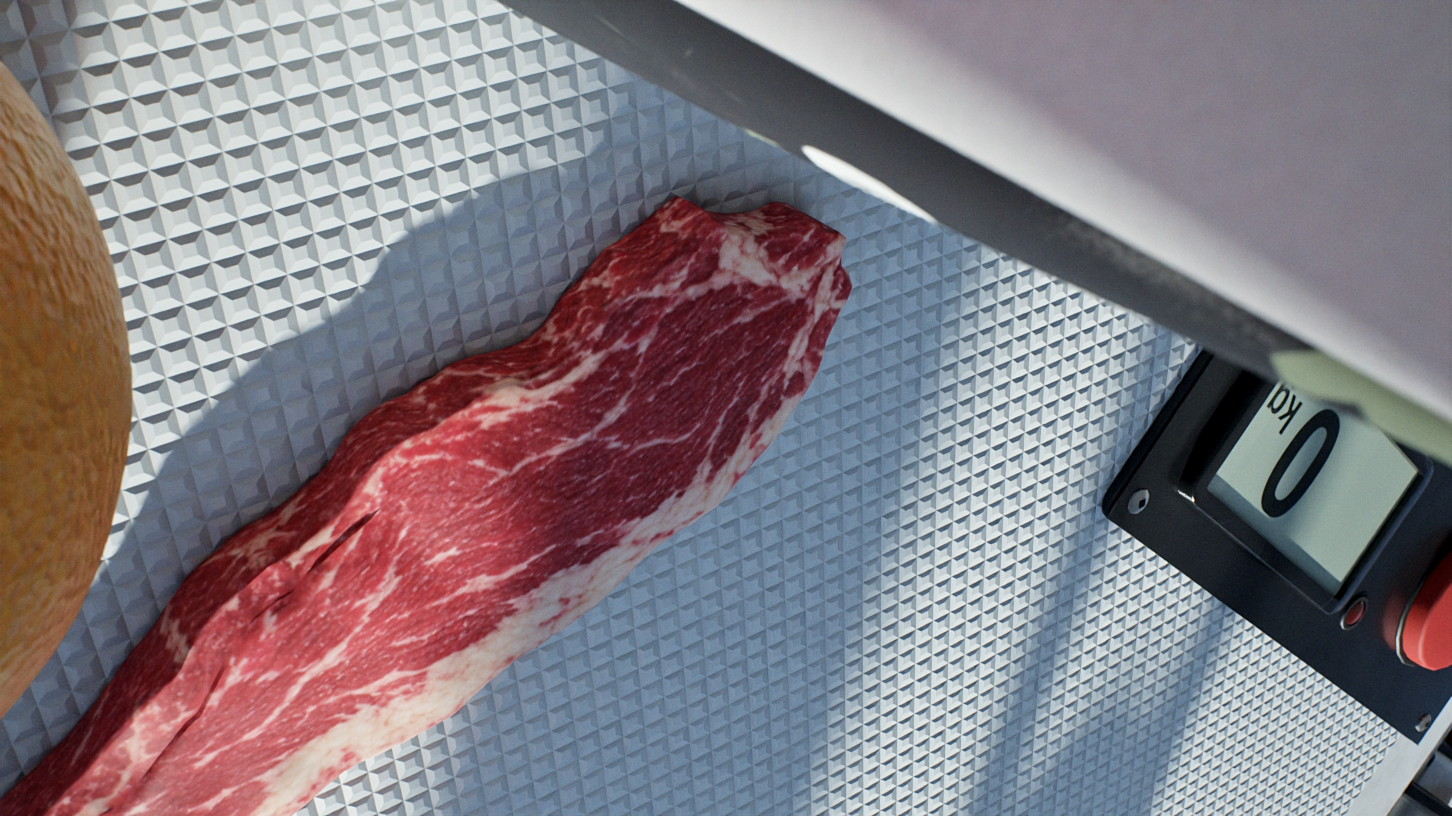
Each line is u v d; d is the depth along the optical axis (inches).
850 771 10.72
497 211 7.24
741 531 9.09
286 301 6.82
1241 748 14.02
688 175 7.79
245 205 6.53
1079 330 10.13
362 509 7.07
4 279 3.75
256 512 7.18
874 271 8.82
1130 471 10.99
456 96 6.88
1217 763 13.87
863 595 9.99
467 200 7.13
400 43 6.63
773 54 2.84
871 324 8.99
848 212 8.52
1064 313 9.96
